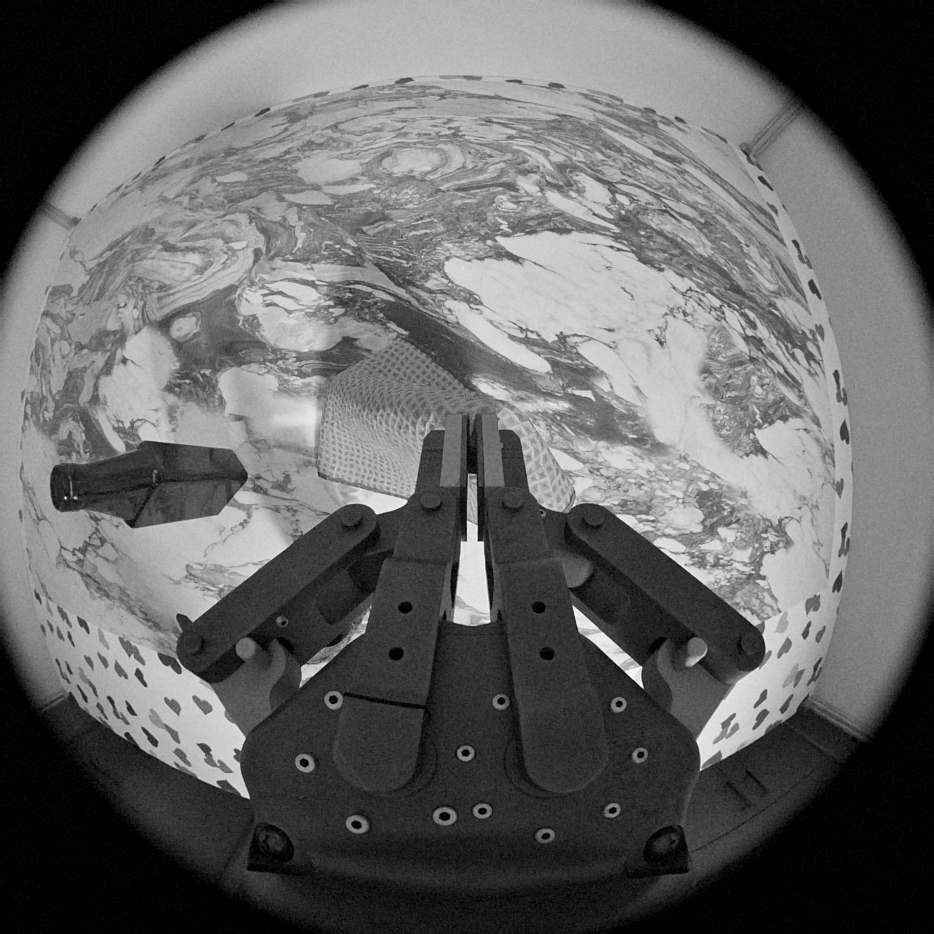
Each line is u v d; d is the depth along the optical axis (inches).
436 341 11.87
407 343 11.54
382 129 12.17
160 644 11.09
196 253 11.72
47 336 11.17
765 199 13.04
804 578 12.11
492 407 4.96
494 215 12.11
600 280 12.14
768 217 12.83
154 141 9.92
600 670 2.11
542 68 11.59
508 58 10.97
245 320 11.70
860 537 11.46
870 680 7.06
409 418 6.50
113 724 10.56
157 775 21.32
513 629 2.19
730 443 12.12
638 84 11.18
